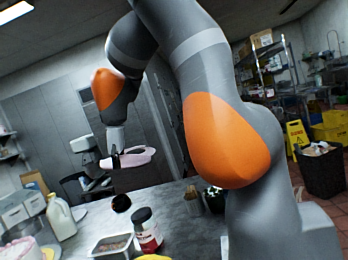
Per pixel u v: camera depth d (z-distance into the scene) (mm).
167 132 3152
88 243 885
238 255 430
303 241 389
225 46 377
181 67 389
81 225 1080
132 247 726
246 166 325
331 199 1850
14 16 1775
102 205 1258
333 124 2610
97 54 2923
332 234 389
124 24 486
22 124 3325
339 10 4600
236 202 441
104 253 680
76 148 2658
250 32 5936
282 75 6549
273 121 374
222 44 372
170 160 3107
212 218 774
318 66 5940
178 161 3324
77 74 3022
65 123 3216
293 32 6256
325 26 5185
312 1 4813
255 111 369
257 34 2925
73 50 2958
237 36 5897
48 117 3234
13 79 3183
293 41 6307
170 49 394
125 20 490
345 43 4715
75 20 2304
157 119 3000
